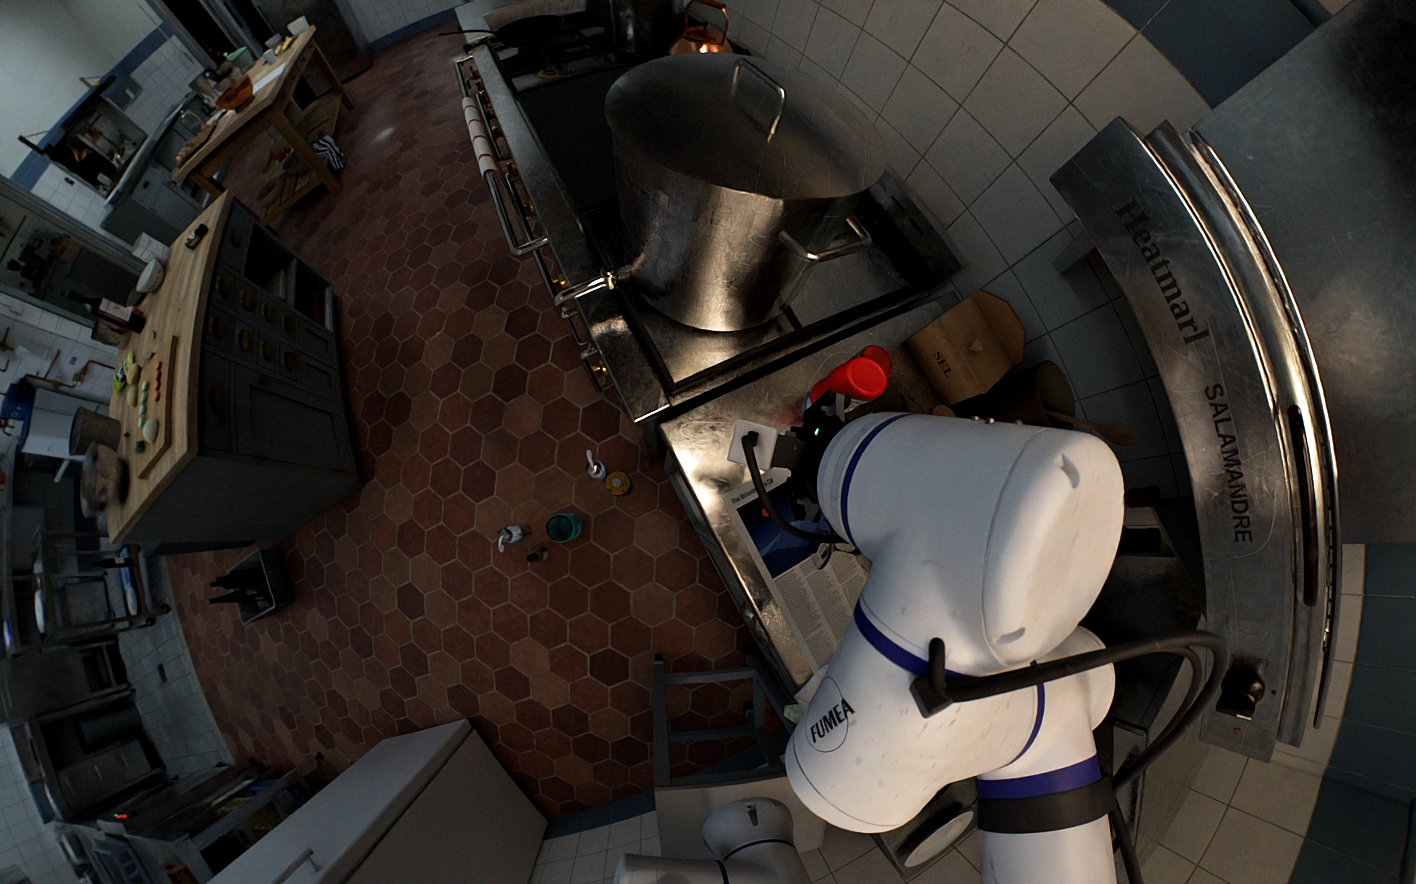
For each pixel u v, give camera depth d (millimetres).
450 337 1441
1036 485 88
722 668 1298
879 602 145
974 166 461
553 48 752
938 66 380
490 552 1297
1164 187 83
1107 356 390
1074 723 108
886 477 167
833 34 498
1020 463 98
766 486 539
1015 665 98
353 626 1137
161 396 388
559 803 1086
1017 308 540
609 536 1360
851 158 298
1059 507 82
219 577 797
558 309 529
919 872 397
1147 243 110
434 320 1447
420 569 1243
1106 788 74
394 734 1049
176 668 755
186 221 1112
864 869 478
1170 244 96
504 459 1371
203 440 475
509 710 1168
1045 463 89
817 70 608
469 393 1404
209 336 531
